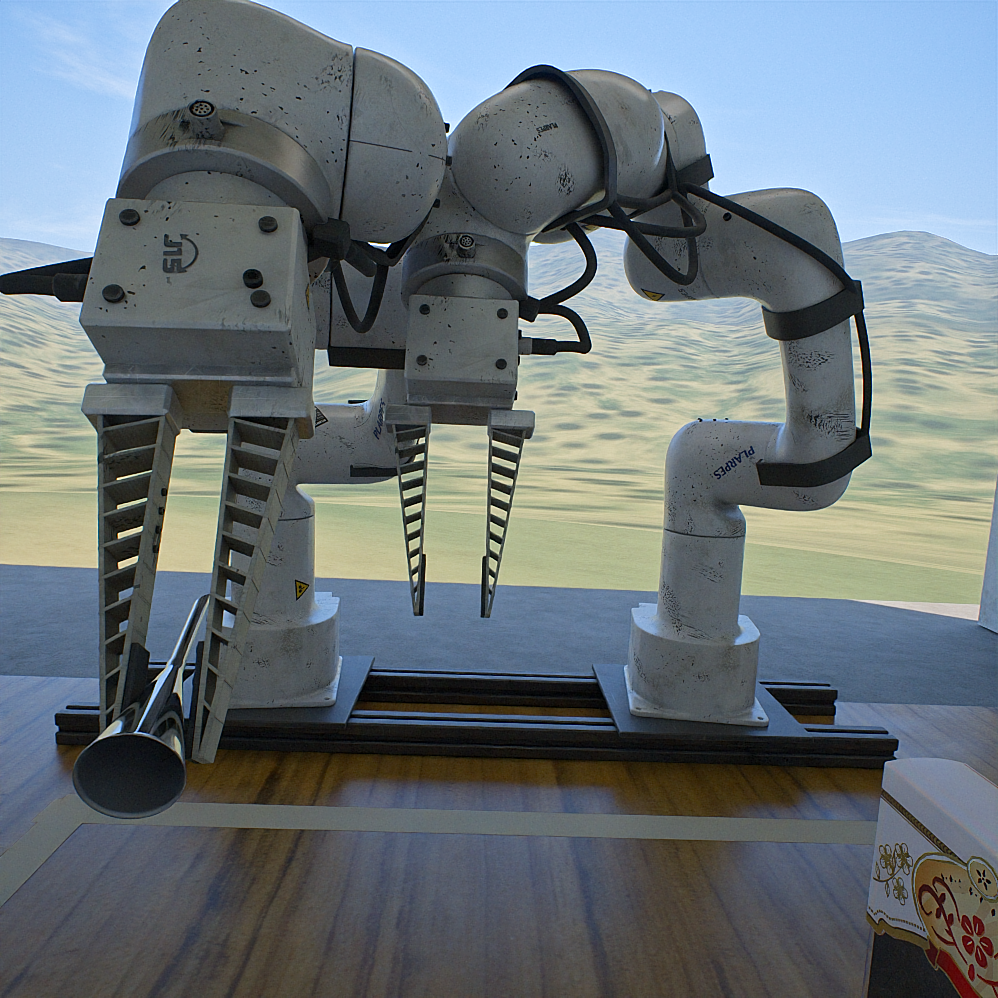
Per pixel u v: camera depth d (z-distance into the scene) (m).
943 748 0.739
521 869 0.518
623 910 0.480
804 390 0.576
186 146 0.245
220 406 0.254
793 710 0.806
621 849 0.546
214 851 0.524
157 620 3.599
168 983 0.405
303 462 0.684
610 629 3.764
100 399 0.233
